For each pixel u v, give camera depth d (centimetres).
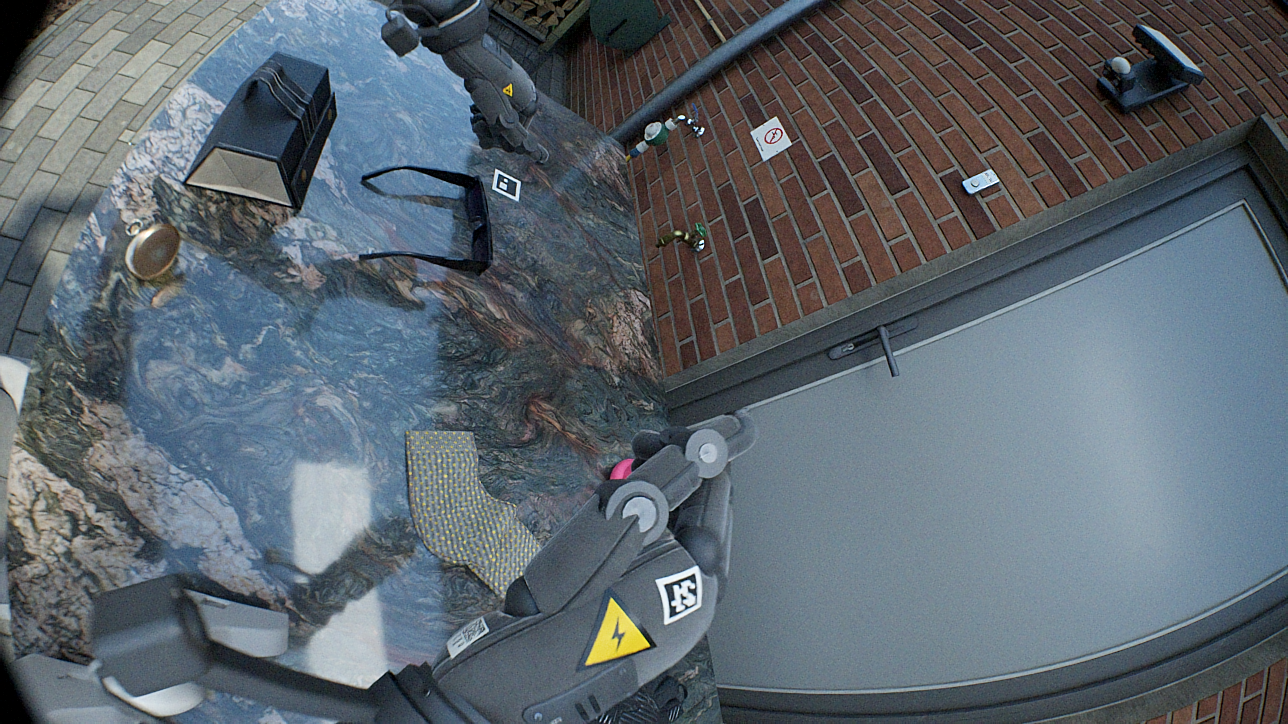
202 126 19.7
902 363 89.0
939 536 75.7
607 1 139.5
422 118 45.3
